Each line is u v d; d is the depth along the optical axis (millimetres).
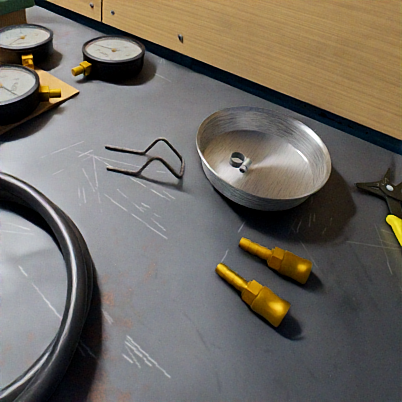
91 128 423
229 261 283
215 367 205
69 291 218
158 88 525
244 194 312
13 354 196
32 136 395
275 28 485
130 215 316
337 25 435
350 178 389
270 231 315
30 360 194
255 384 197
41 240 278
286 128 422
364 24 415
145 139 417
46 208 279
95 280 254
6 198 302
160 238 297
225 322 235
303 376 202
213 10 532
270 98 547
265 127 434
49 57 573
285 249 297
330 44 448
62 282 248
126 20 643
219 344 220
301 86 492
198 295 253
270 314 230
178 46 595
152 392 188
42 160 364
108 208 320
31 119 423
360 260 290
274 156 396
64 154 377
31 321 217
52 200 318
